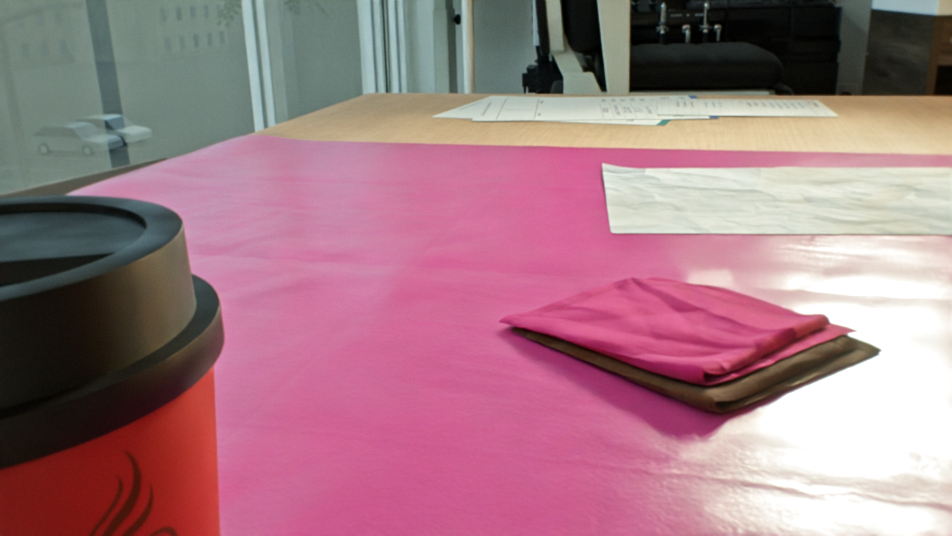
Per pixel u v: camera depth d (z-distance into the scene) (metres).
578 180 0.755
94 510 0.146
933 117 1.026
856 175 0.744
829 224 0.604
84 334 0.140
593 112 1.123
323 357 0.410
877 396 0.361
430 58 4.086
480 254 0.558
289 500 0.299
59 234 0.172
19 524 0.138
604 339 0.398
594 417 0.349
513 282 0.505
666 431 0.337
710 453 0.321
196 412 0.165
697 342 0.397
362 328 0.444
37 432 0.133
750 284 0.494
